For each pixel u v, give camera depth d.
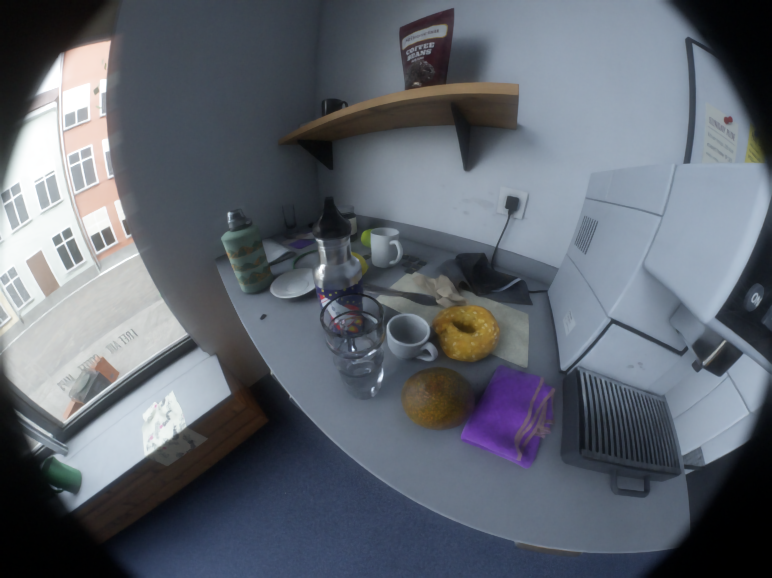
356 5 0.249
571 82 0.161
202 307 0.556
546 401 0.157
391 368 0.243
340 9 0.276
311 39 0.397
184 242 0.435
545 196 0.364
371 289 0.410
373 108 0.332
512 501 0.077
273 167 0.646
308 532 0.287
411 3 0.198
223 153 0.442
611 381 0.124
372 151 0.618
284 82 0.466
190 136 0.306
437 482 0.113
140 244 0.281
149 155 0.211
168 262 0.394
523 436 0.132
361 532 0.326
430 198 0.583
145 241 0.296
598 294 0.161
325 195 0.890
